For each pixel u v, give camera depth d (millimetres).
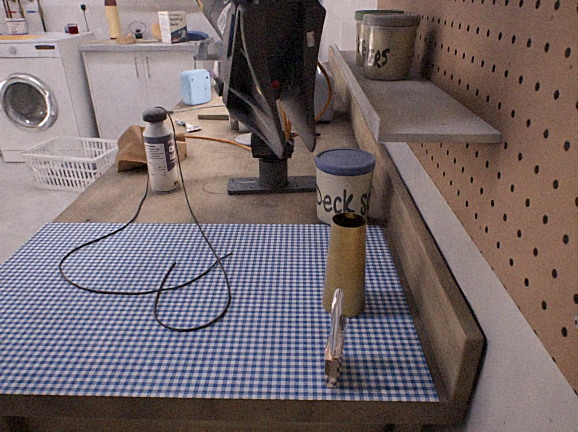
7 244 2483
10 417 581
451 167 468
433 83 533
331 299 578
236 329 562
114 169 1066
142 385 483
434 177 527
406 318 579
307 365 508
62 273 669
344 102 1606
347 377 492
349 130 1344
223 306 603
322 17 373
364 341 542
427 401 463
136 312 592
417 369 501
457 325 444
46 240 764
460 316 451
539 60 295
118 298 619
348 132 1326
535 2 300
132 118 3640
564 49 267
